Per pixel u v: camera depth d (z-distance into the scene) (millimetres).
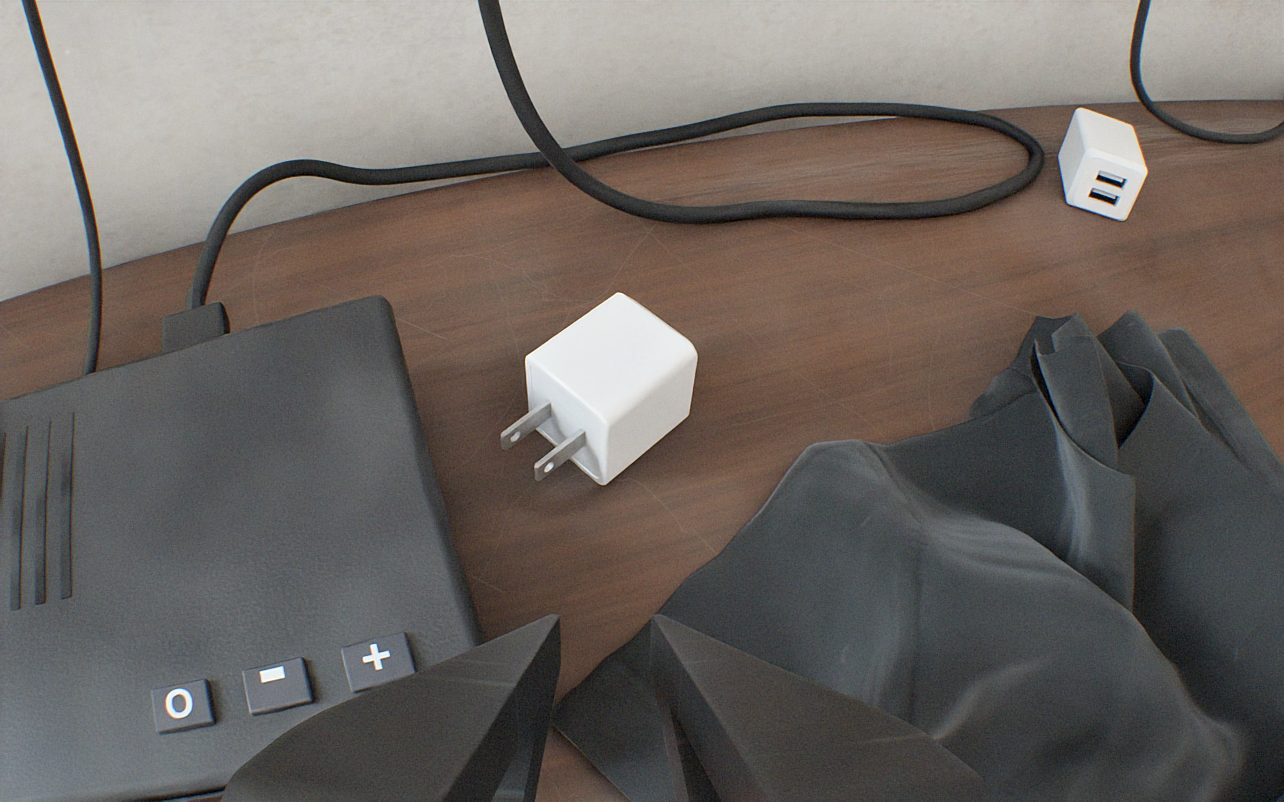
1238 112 413
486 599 212
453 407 249
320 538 179
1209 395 262
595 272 286
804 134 344
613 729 188
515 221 301
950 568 180
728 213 301
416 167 309
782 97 368
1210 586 193
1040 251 308
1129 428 229
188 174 297
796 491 221
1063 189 336
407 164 332
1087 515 196
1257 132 401
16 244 283
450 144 333
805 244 301
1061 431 203
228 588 170
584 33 315
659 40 327
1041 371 226
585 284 283
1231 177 363
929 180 330
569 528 226
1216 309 296
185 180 298
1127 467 217
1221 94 461
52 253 294
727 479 238
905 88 384
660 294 281
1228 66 442
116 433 193
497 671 106
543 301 277
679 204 311
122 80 257
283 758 71
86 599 163
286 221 299
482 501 230
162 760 143
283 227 296
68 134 226
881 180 328
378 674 159
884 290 288
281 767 69
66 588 164
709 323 274
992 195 319
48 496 179
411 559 178
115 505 179
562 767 185
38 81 241
